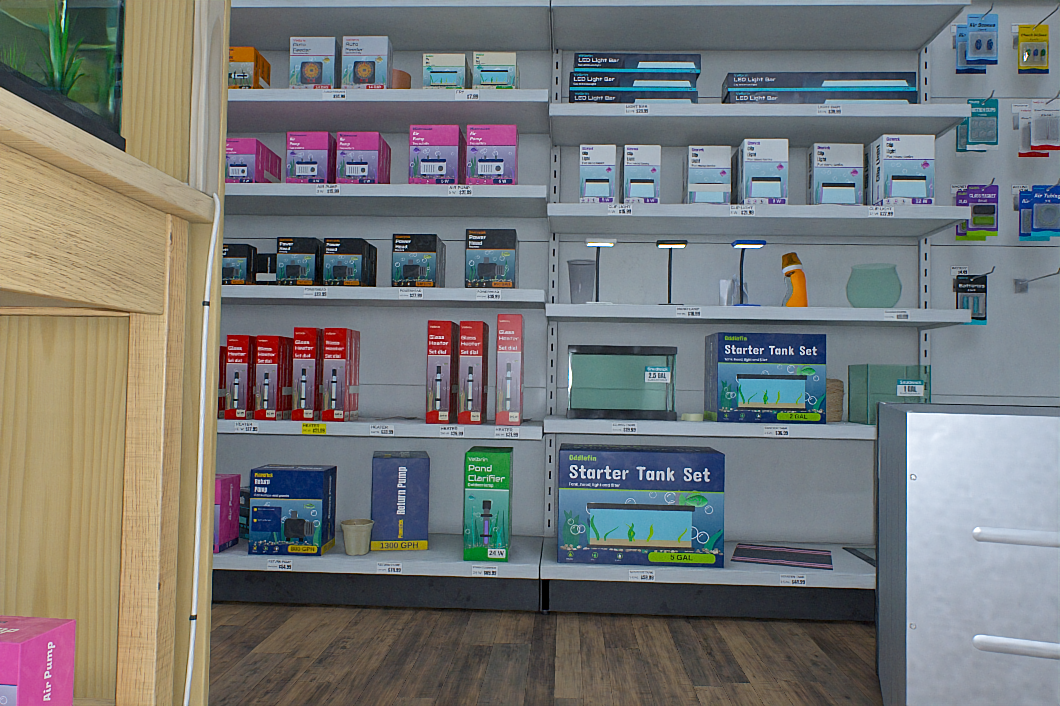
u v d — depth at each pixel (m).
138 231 0.950
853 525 2.471
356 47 2.286
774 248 2.513
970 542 1.051
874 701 1.590
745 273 2.514
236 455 2.568
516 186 2.223
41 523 1.083
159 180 0.928
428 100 2.244
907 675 1.071
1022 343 2.467
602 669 1.740
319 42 2.294
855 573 2.080
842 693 1.629
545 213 2.477
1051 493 1.021
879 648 1.670
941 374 2.475
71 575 1.079
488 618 2.099
